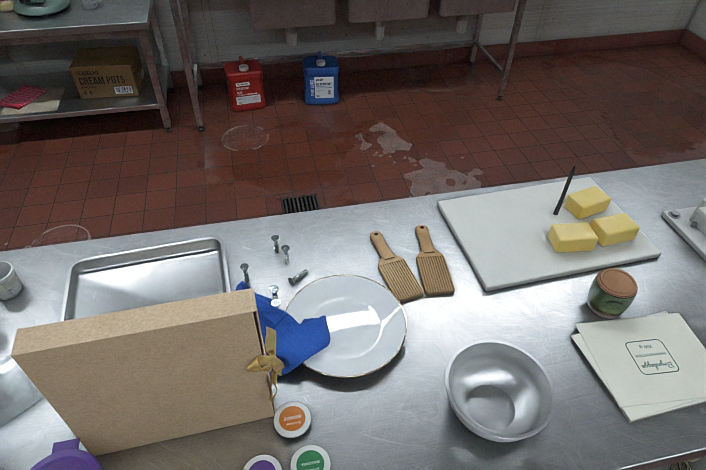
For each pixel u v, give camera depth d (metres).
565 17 3.897
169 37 3.372
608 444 0.950
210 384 0.851
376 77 3.761
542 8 3.805
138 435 0.906
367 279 1.198
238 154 3.043
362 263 1.267
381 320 1.135
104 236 2.530
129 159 2.989
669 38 4.218
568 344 1.106
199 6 3.282
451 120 3.354
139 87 3.146
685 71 3.913
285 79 3.716
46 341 0.706
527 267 1.242
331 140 3.165
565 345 1.104
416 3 2.980
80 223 2.594
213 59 3.535
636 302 1.193
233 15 3.365
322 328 1.089
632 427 0.975
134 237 1.318
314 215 1.390
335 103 3.479
